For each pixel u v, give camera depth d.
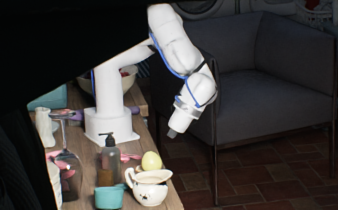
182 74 2.617
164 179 2.370
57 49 0.575
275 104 4.565
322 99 4.655
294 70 4.746
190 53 2.538
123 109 2.858
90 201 2.444
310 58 4.665
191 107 2.523
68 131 2.949
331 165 4.793
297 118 4.608
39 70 0.577
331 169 4.799
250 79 4.735
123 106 2.916
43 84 0.580
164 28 2.548
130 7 0.575
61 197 2.372
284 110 4.574
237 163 5.048
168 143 5.374
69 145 2.833
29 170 1.197
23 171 1.017
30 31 0.569
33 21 0.568
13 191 1.011
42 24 0.569
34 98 0.582
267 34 4.927
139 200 2.393
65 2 0.555
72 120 2.993
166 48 2.548
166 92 4.811
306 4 5.897
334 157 4.773
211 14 7.098
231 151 5.215
